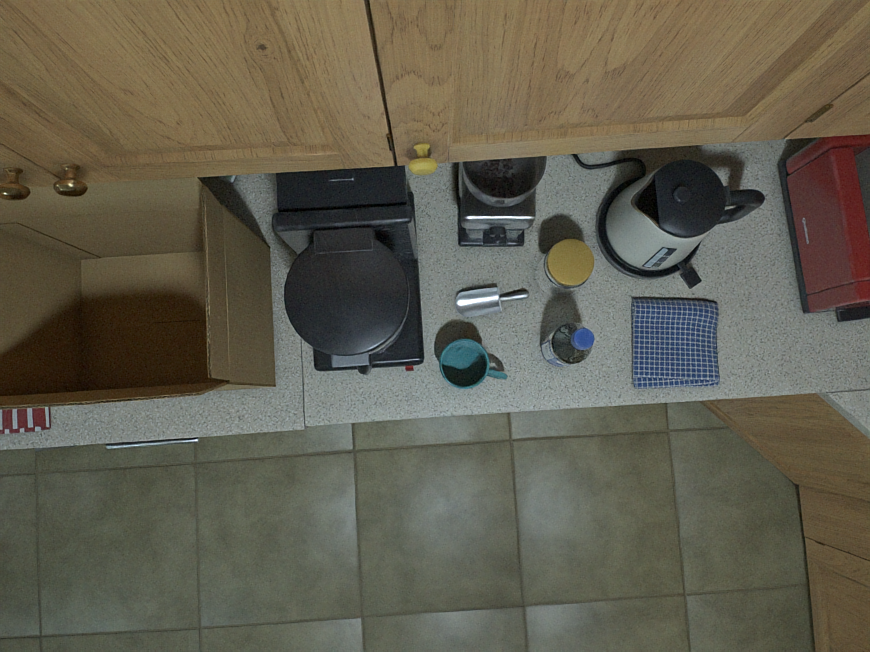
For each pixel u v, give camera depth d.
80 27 0.552
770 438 1.928
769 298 1.362
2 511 2.216
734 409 1.957
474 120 0.800
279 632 2.179
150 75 0.638
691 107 0.796
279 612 2.185
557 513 2.215
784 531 2.209
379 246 1.039
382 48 0.613
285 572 2.197
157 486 2.224
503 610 2.185
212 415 1.339
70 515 2.215
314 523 2.212
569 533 2.209
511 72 0.677
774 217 1.378
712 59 0.680
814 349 1.352
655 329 1.343
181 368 1.340
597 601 2.189
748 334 1.355
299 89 0.701
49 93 0.664
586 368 1.348
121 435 1.336
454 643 2.175
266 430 1.336
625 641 2.176
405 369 1.313
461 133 0.844
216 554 2.203
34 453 2.235
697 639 2.176
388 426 2.242
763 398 1.697
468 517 2.213
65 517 2.214
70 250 1.277
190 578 2.196
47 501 2.219
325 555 2.202
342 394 1.343
